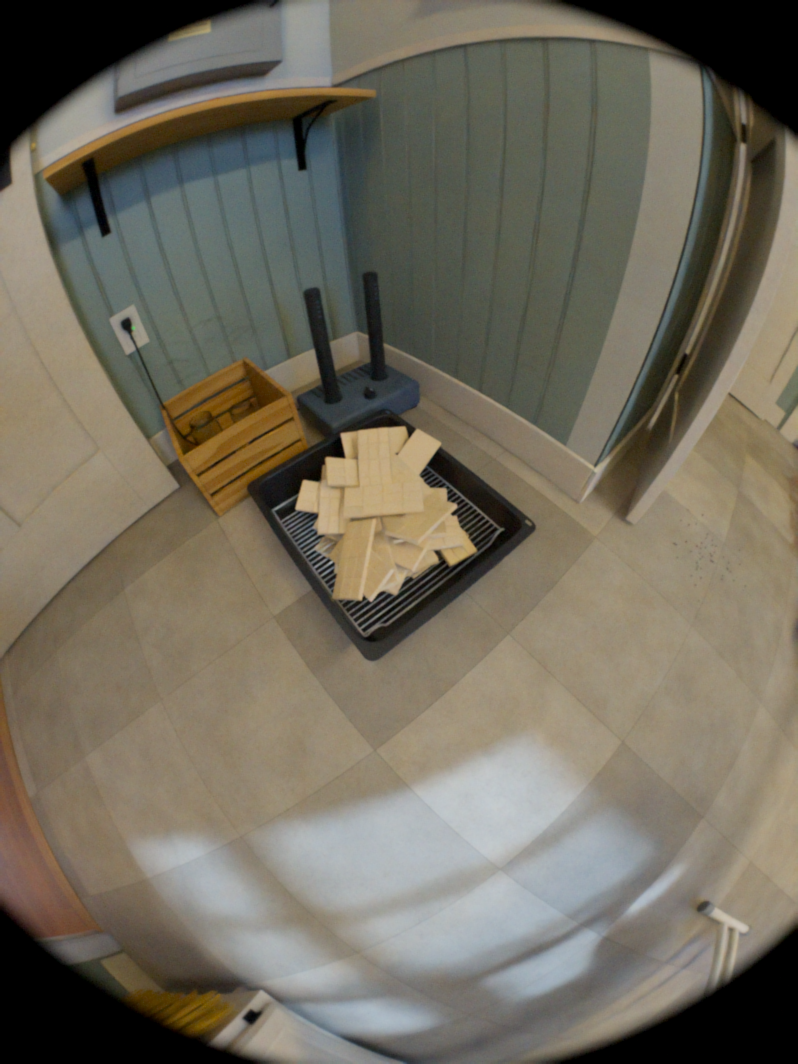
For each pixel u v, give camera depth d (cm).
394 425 77.6
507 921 27.9
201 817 38.3
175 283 53.8
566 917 26.4
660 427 72.7
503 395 73.5
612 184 24.6
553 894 30.1
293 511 73.7
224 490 69.9
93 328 45.8
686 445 47.3
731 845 24.9
